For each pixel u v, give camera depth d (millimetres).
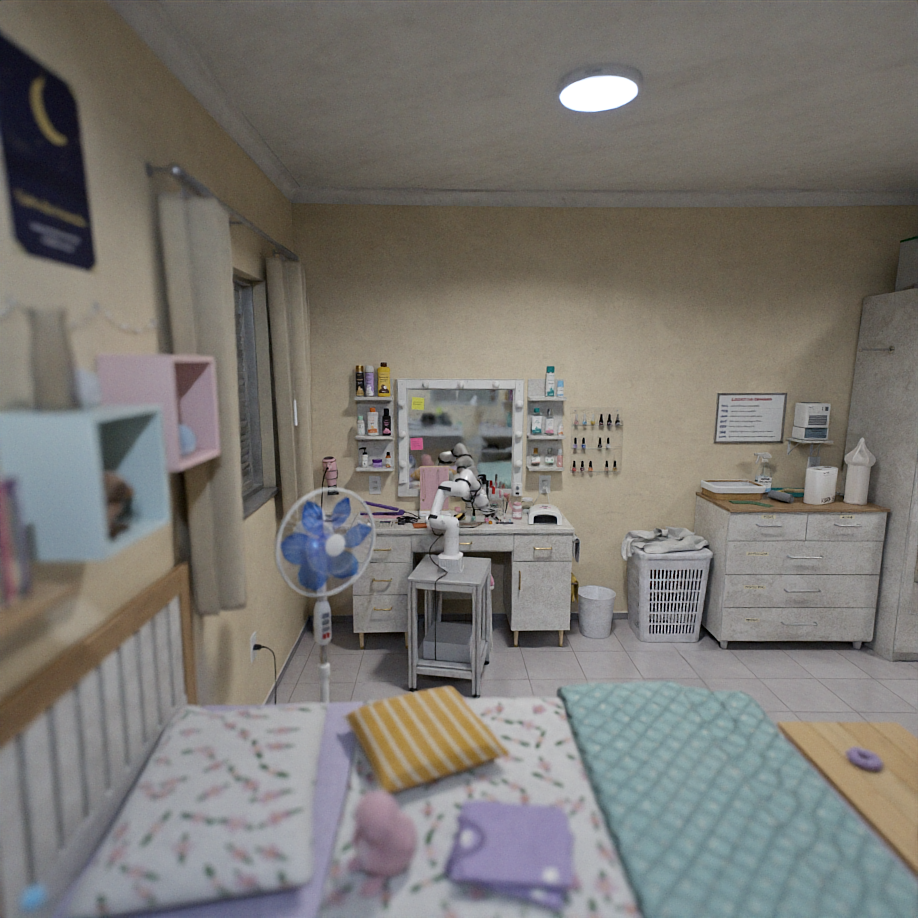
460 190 3522
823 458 3941
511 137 2730
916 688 3278
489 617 3403
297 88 2270
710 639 3795
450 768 1657
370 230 3609
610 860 1422
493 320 3721
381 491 3875
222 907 1309
